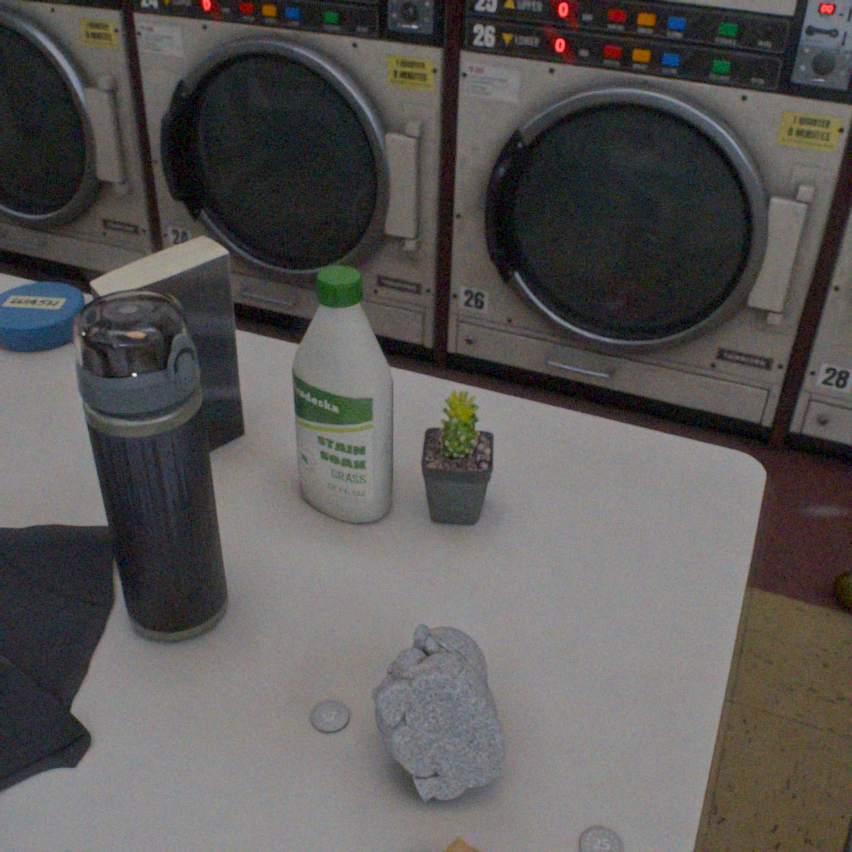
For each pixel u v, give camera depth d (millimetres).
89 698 608
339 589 695
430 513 753
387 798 555
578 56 1981
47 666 625
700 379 2256
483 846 531
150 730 589
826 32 1769
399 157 2219
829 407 2165
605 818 547
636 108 1953
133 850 523
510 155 2097
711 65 1889
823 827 1472
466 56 2074
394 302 2486
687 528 758
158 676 624
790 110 1876
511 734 594
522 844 533
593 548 737
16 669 607
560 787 564
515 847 531
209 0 2236
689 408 2316
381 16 2109
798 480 2200
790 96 1866
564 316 2270
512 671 636
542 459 829
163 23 2318
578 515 769
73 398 889
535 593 696
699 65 1898
